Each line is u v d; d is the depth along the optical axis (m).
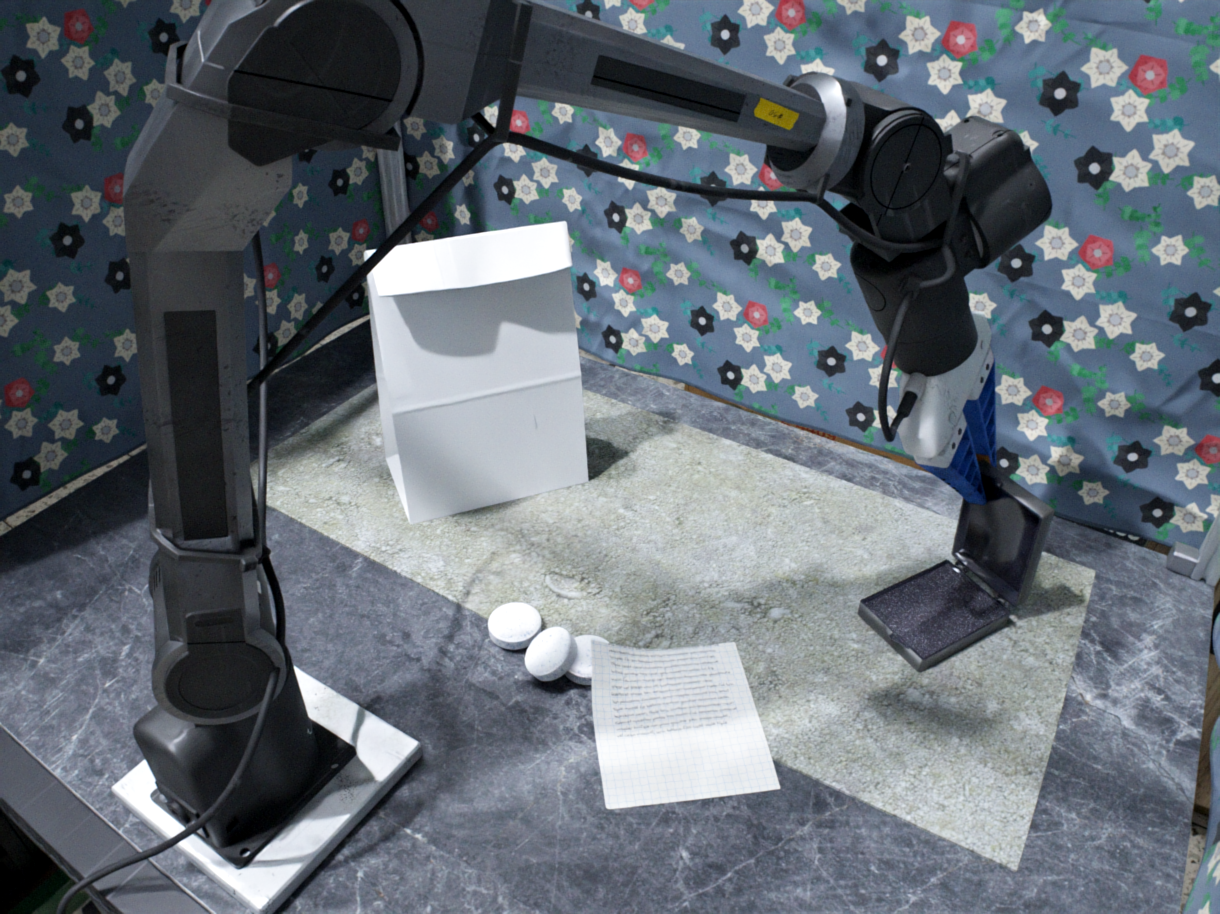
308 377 0.901
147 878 0.476
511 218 0.909
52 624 0.623
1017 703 0.581
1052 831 0.506
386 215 0.965
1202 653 0.618
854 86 0.448
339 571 0.678
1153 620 0.645
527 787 0.532
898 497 0.762
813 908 0.471
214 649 0.408
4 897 0.933
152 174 0.304
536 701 0.584
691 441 0.819
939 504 0.755
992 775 0.536
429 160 0.937
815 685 0.595
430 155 0.933
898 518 0.736
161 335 0.337
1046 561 0.695
